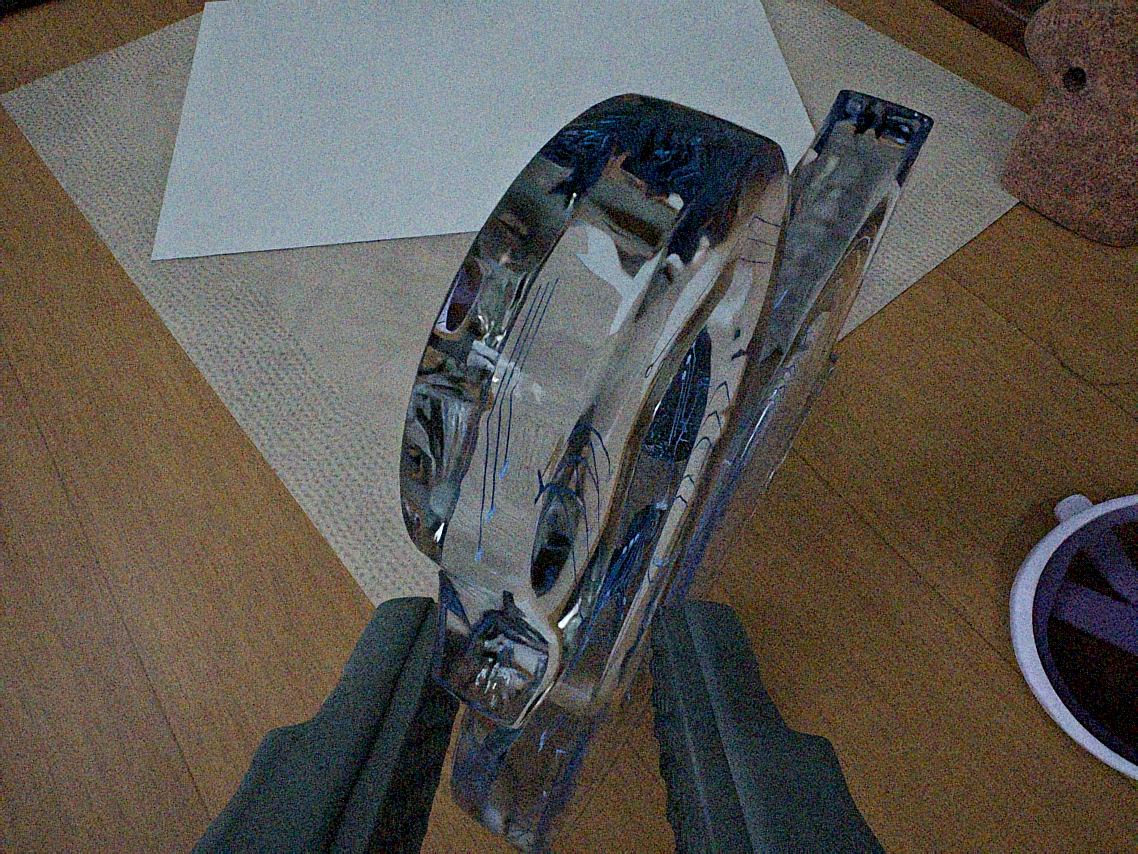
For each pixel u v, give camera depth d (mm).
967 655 193
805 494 216
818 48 317
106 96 308
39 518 216
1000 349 240
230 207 273
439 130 292
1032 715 186
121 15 337
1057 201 260
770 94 300
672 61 311
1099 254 259
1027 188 265
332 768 78
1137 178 239
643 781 180
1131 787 178
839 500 215
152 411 234
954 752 182
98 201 278
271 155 287
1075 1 224
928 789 178
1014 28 309
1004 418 228
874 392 233
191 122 297
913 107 297
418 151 287
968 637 196
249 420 230
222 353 243
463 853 173
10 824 177
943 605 200
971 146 286
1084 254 260
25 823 177
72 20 336
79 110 304
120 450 227
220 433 229
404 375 238
